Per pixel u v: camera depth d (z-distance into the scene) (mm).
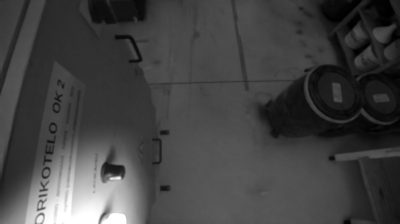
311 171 1593
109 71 366
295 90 1157
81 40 265
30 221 163
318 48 1994
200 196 1493
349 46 1834
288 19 2094
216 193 1506
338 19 2119
